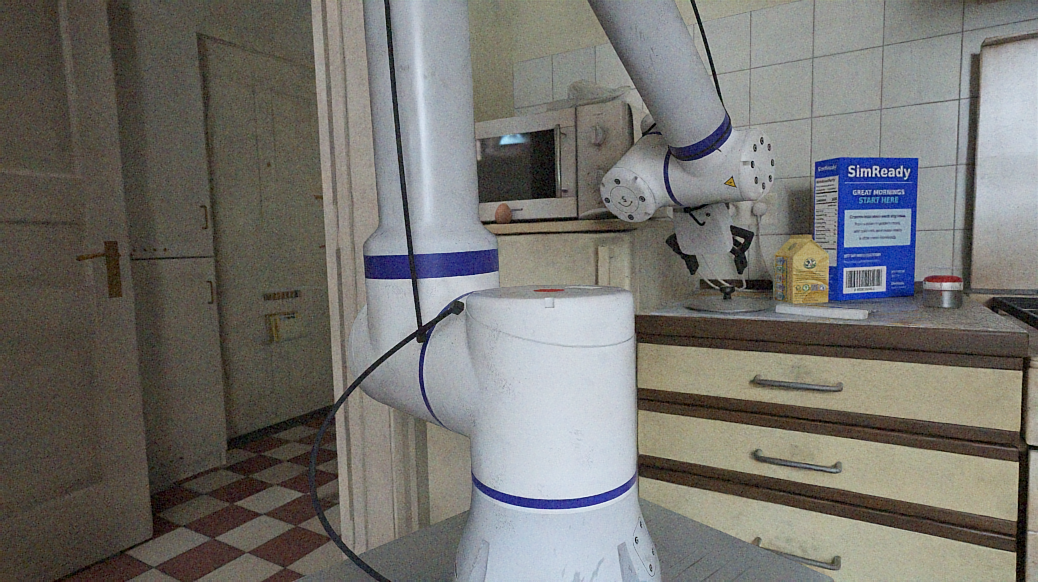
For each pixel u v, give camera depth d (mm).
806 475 1012
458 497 1397
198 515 2249
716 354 1073
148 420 2445
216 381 2704
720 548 599
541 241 1218
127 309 1988
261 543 2021
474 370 497
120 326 1971
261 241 3249
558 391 457
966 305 1130
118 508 1979
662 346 1125
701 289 1606
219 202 3033
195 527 2154
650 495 1164
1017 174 1236
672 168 829
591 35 1750
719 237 1037
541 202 1374
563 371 456
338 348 1515
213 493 2444
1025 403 857
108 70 1930
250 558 1927
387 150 606
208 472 2674
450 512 1414
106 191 1928
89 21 1882
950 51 1317
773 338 1000
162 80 2472
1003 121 1240
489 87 1782
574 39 1779
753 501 1062
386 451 1429
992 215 1262
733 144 764
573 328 454
